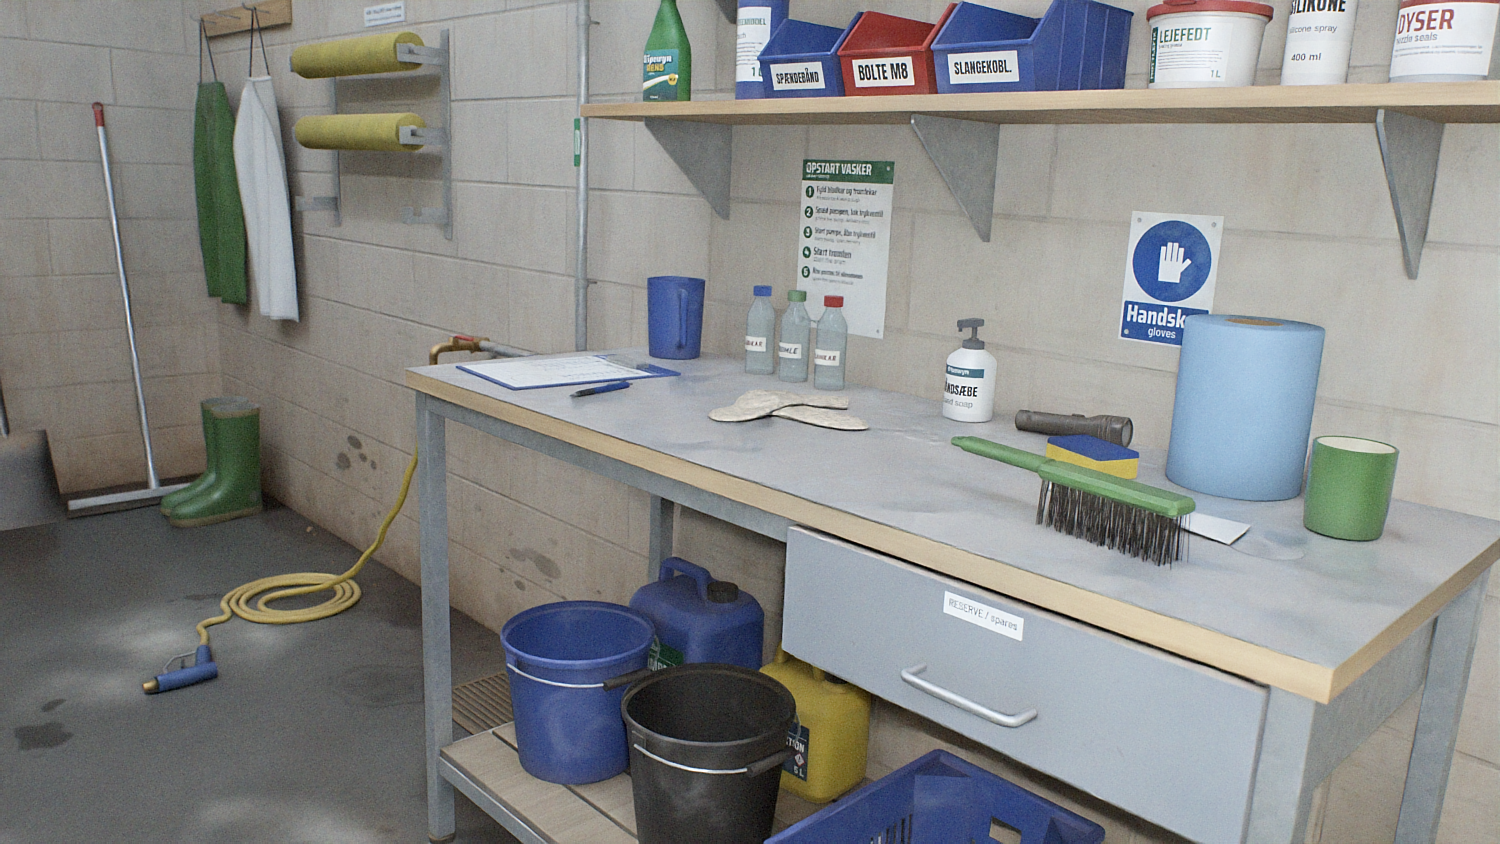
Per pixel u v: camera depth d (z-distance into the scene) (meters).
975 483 1.296
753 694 1.810
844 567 1.173
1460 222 1.243
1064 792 1.726
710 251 2.165
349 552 3.546
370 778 2.251
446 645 1.971
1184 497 1.029
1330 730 1.033
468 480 2.987
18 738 2.339
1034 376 1.671
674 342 2.055
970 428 1.589
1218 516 1.204
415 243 3.036
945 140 1.573
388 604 3.143
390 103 3.041
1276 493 1.270
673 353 2.060
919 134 1.533
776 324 2.058
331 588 3.236
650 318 2.069
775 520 1.266
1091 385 1.604
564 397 1.683
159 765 2.262
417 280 3.055
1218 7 1.222
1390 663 1.146
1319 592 0.982
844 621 1.183
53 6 3.717
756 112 1.677
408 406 3.190
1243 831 0.891
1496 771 1.285
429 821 2.053
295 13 3.417
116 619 2.958
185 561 3.403
